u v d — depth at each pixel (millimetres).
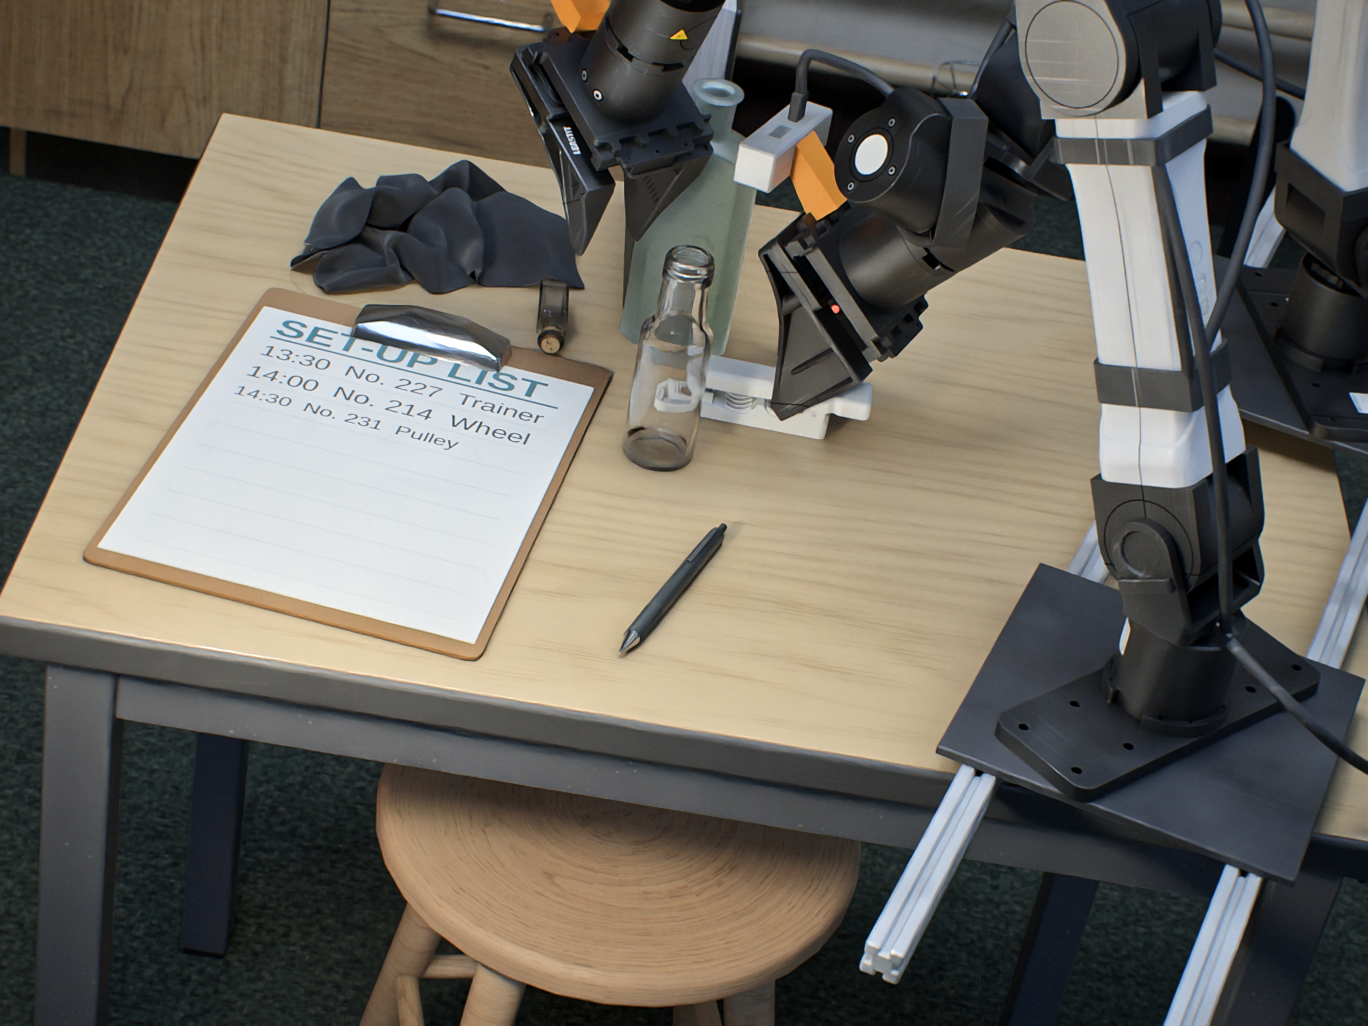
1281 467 1827
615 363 1804
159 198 3383
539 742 1526
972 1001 2477
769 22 3643
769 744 1518
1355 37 1704
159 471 1624
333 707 1522
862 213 1732
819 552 1668
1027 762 1492
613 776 1582
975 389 1847
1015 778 1485
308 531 1599
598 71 1626
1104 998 2507
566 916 1818
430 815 1877
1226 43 3616
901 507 1721
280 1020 2331
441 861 1842
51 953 1674
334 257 1832
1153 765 1500
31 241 3262
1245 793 1502
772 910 1853
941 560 1681
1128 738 1508
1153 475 1453
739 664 1568
